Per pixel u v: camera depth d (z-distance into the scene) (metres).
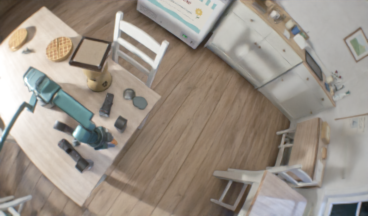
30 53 0.623
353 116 1.178
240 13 1.470
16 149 0.900
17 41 0.567
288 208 0.878
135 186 1.259
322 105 1.706
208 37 2.249
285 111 2.214
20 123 0.507
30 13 1.328
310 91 1.690
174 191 1.361
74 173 0.557
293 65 1.564
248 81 2.223
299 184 1.022
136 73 1.644
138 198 1.228
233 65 2.153
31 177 0.893
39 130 0.547
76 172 0.562
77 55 0.504
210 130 1.722
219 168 1.602
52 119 0.592
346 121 1.261
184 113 1.682
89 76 0.593
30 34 0.646
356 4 0.791
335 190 0.943
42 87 0.330
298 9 1.374
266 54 1.686
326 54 1.526
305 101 1.873
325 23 1.265
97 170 0.603
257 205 0.807
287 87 1.887
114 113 0.721
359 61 1.207
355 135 1.067
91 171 0.591
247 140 1.856
